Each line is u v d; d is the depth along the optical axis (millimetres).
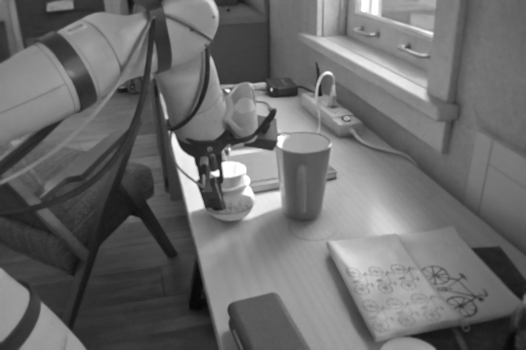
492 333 526
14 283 392
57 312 1668
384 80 972
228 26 1876
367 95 1125
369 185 856
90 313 1662
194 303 1642
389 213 770
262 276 640
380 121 1109
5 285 380
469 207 796
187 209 804
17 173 414
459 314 527
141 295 1742
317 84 1089
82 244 1519
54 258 1483
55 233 1396
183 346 1517
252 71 1977
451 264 625
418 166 973
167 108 591
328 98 1196
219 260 674
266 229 741
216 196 661
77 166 1406
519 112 678
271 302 536
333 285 619
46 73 395
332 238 713
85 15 5525
